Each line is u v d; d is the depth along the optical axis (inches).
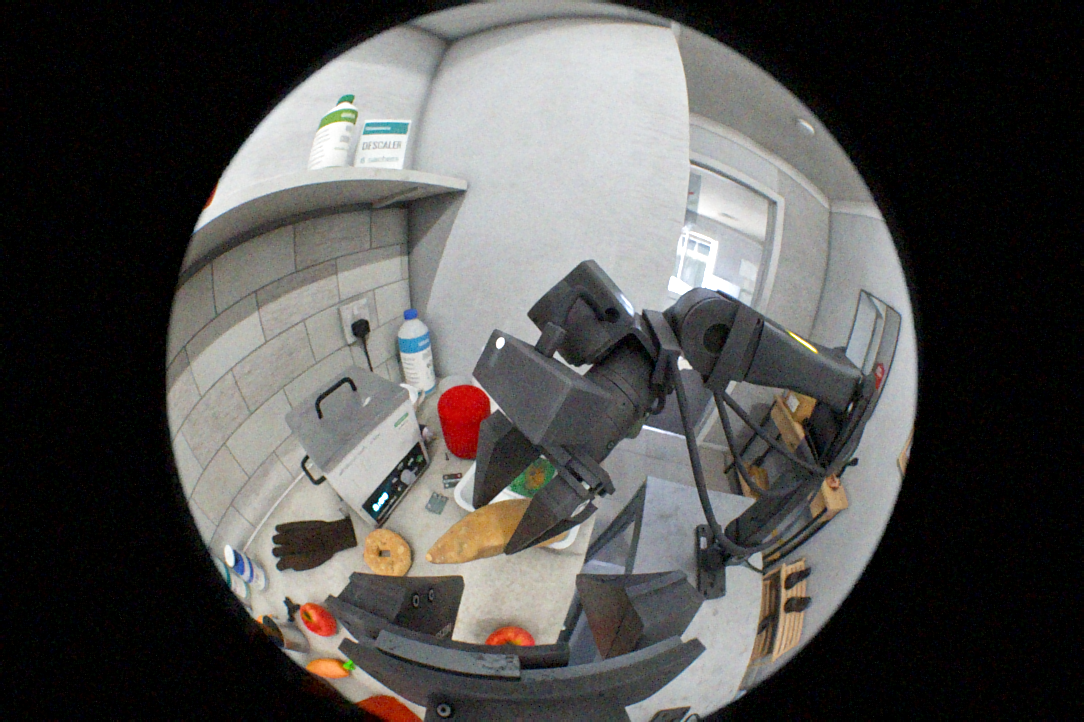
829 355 3.71
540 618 8.76
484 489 7.74
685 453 65.87
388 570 8.69
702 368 5.83
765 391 51.18
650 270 15.14
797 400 32.31
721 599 8.49
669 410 84.38
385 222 16.00
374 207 13.69
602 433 6.55
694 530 14.87
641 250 14.65
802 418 30.78
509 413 4.46
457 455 17.86
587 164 12.42
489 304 20.80
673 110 7.24
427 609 2.23
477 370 5.42
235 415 5.60
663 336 6.29
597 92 8.20
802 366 4.07
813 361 3.78
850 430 2.93
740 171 26.83
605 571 32.48
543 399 4.01
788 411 35.16
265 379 8.68
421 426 18.85
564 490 5.45
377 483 11.44
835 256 18.89
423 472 16.70
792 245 29.32
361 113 5.83
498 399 4.74
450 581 3.63
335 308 14.42
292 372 11.33
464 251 18.89
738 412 5.50
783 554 22.09
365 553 9.19
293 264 8.93
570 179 13.44
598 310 6.00
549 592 10.36
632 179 12.08
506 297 19.96
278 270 7.76
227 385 4.83
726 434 5.65
